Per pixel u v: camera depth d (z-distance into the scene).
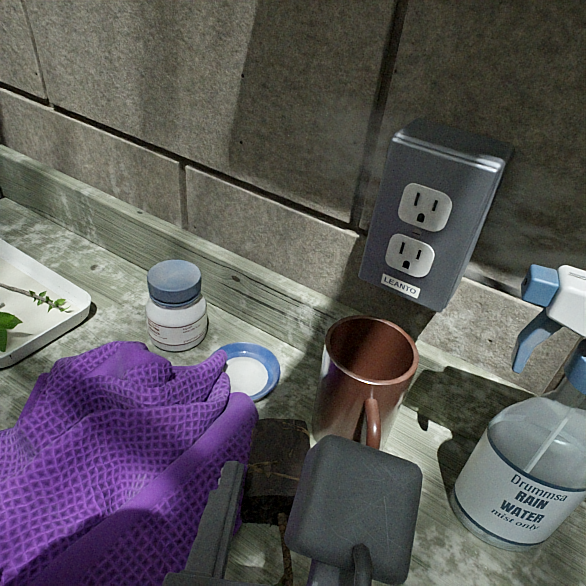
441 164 0.300
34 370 0.440
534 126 0.309
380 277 0.367
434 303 0.353
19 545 0.317
